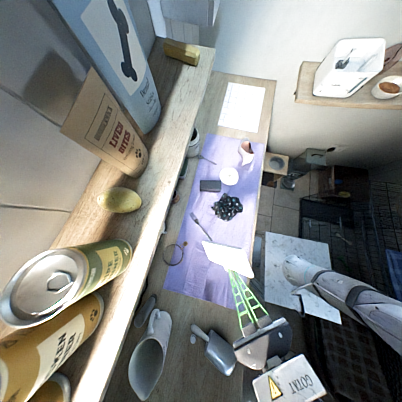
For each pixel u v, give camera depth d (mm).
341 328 1230
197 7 423
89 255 175
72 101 249
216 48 865
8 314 152
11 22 189
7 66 187
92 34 189
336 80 689
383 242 1336
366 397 1139
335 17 708
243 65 906
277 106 1097
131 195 256
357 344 1209
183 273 608
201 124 842
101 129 196
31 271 163
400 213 943
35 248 250
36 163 221
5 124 190
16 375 149
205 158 775
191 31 709
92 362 225
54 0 160
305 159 1342
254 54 850
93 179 308
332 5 685
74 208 289
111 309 241
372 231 1406
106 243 221
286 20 729
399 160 1392
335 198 1548
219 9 742
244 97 901
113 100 213
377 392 1162
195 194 713
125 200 248
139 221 282
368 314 378
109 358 225
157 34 445
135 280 252
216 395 514
